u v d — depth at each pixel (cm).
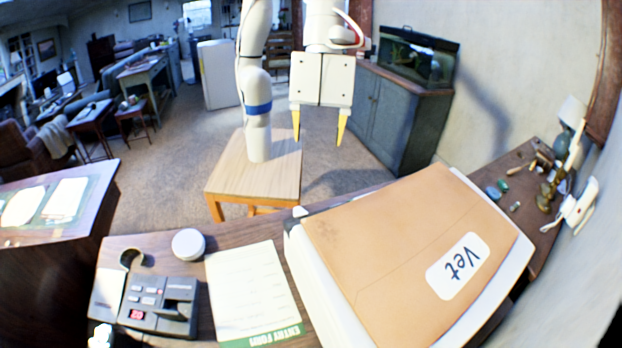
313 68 35.9
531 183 47.3
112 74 198.9
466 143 136.7
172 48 324.0
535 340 7.3
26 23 218.6
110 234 120.7
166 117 273.9
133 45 425.0
